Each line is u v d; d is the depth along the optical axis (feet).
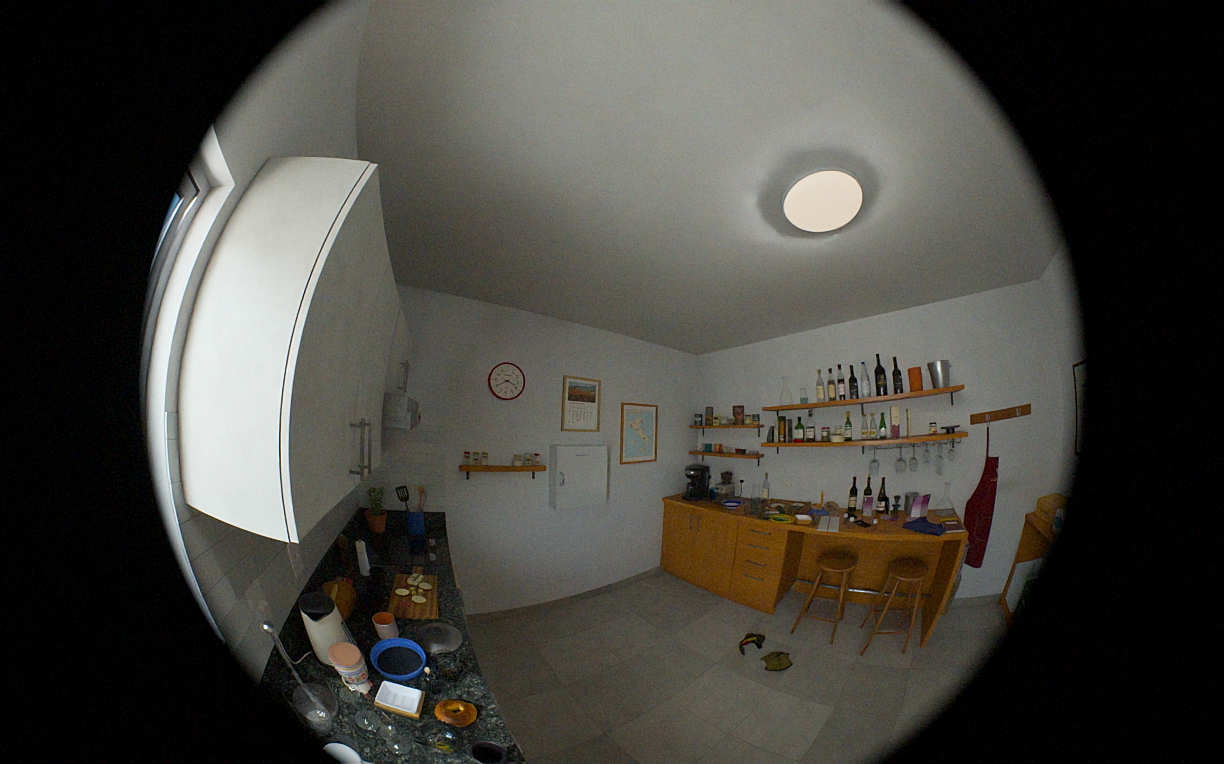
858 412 5.627
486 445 5.834
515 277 5.145
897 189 1.738
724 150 2.177
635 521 8.006
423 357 5.220
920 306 4.164
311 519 0.786
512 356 6.505
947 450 3.234
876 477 4.843
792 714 1.490
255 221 0.468
